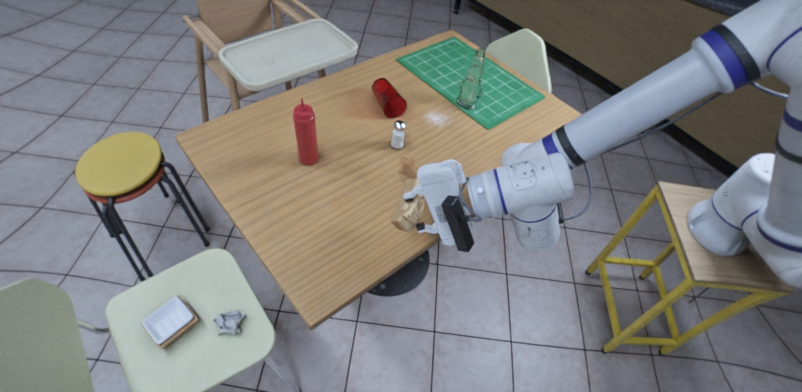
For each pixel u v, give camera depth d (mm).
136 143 1454
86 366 904
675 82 793
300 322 1611
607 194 2207
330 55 1439
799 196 830
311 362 1522
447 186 867
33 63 2432
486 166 1195
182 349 1068
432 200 885
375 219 1039
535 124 1337
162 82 2432
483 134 1281
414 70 1453
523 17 2778
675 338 1572
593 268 1828
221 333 1109
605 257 1755
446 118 1312
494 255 1893
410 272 1783
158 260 1709
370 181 1116
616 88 2557
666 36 2127
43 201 1826
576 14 2478
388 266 959
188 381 1019
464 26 3176
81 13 2841
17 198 1825
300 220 1015
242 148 1145
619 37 2339
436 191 872
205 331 1107
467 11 3338
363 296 1704
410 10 3251
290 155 1146
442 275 1802
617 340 1547
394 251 986
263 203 1036
